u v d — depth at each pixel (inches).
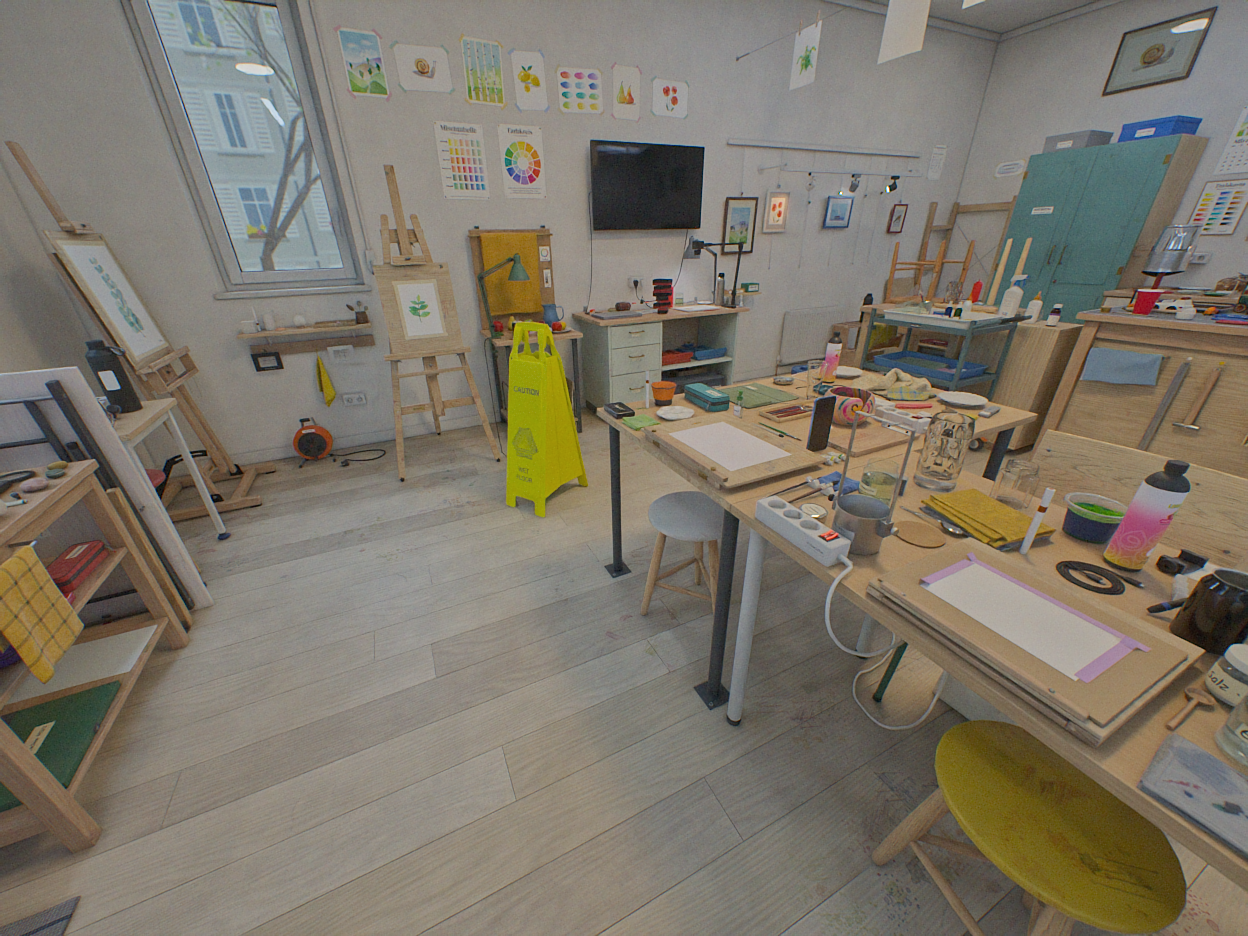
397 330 104.97
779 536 38.17
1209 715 23.34
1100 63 153.56
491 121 117.85
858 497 37.41
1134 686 23.45
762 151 152.30
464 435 139.21
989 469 66.49
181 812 47.25
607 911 39.48
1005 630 26.89
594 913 39.38
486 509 99.96
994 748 33.58
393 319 104.22
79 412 57.22
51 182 91.23
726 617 51.76
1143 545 32.14
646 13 123.18
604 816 46.02
